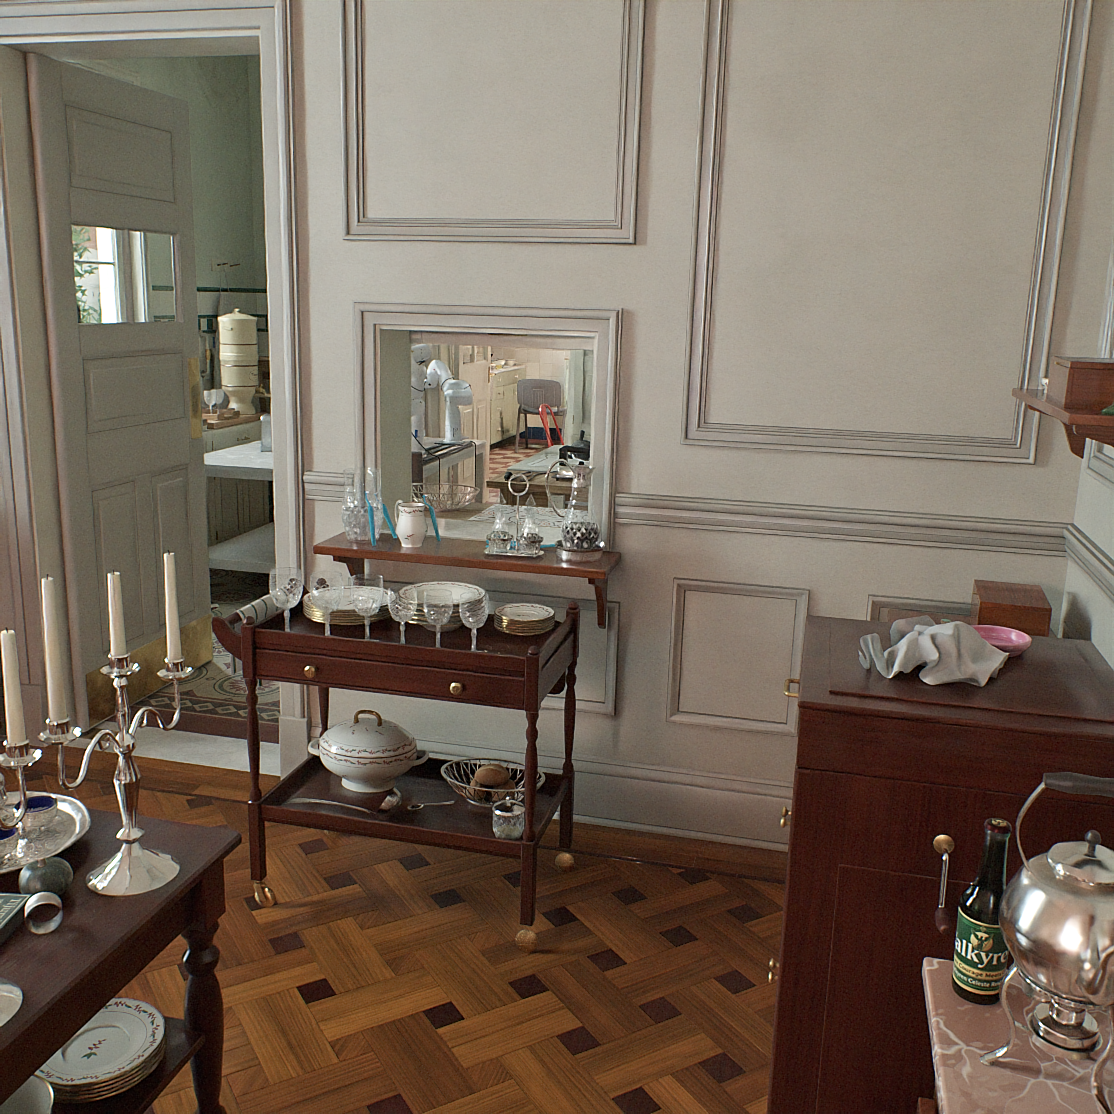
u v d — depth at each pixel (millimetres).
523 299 3254
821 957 1872
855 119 2931
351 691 3679
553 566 3133
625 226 3128
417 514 3292
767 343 3109
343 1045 2461
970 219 2914
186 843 1794
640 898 3100
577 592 3408
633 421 3251
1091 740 1683
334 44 3230
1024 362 2950
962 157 2887
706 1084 2369
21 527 3841
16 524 3840
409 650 2726
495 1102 2299
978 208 2904
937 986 1370
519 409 11872
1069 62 2775
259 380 7628
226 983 2669
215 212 7329
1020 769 1722
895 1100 1890
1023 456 2999
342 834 3419
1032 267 2900
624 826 3503
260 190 7744
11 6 3421
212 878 1800
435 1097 2309
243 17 3260
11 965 1460
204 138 7134
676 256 3120
